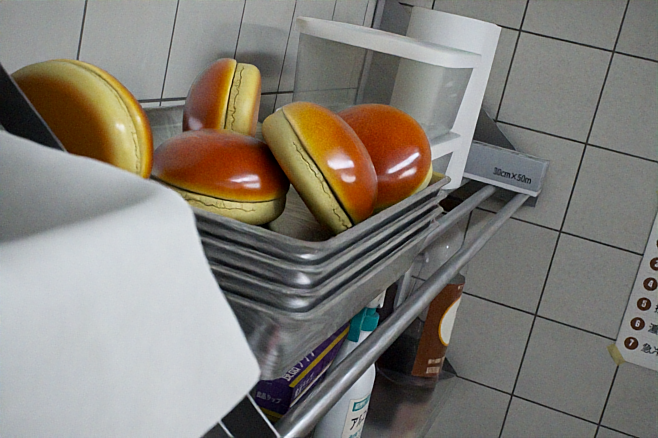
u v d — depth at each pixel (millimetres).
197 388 305
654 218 1422
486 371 1553
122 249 254
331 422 1103
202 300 303
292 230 672
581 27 1412
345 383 535
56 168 320
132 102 526
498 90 1470
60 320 225
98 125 509
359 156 635
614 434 1497
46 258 225
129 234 261
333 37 860
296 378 1264
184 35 898
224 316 317
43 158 324
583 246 1465
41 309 217
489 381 1554
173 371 291
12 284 210
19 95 444
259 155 639
